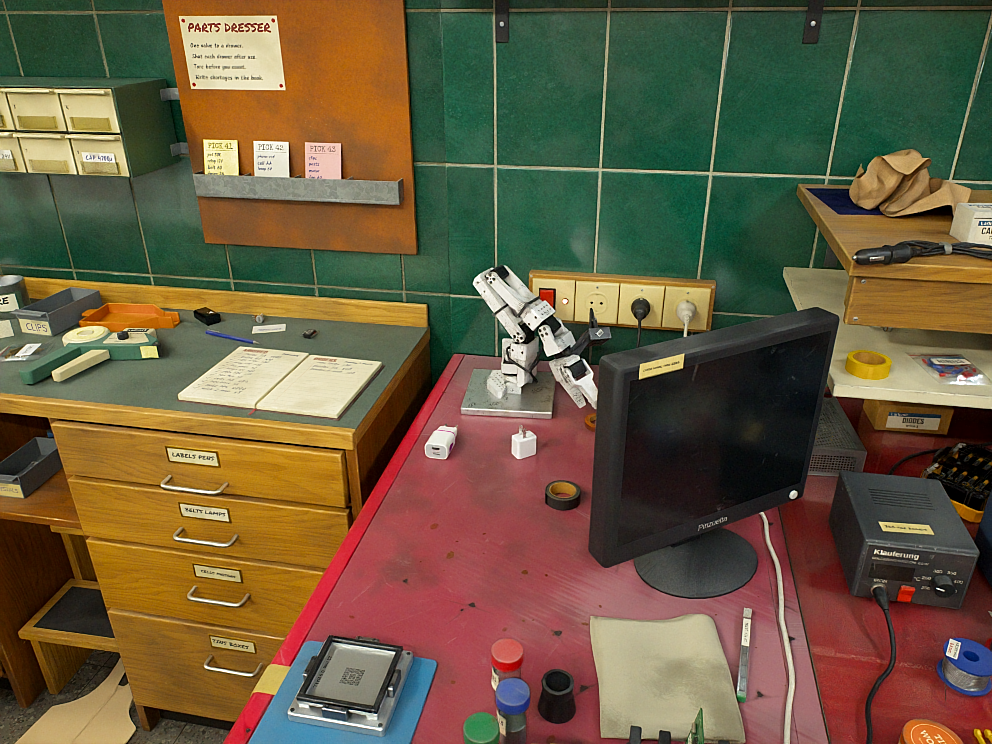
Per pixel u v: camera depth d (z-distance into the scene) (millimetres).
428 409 1431
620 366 819
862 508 989
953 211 1124
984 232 1015
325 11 1390
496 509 1151
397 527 1113
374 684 833
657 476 907
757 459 981
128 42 1506
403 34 1380
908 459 1262
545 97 1389
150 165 1492
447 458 1279
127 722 1751
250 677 1495
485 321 1609
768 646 905
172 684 1609
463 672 873
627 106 1368
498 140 1440
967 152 1291
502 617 950
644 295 1477
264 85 1472
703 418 903
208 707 1619
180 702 1631
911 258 974
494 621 944
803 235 1403
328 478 1281
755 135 1346
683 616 931
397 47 1392
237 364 1443
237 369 1423
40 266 1782
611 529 908
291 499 1318
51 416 1352
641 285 1472
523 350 1384
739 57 1298
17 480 1542
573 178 1443
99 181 1654
